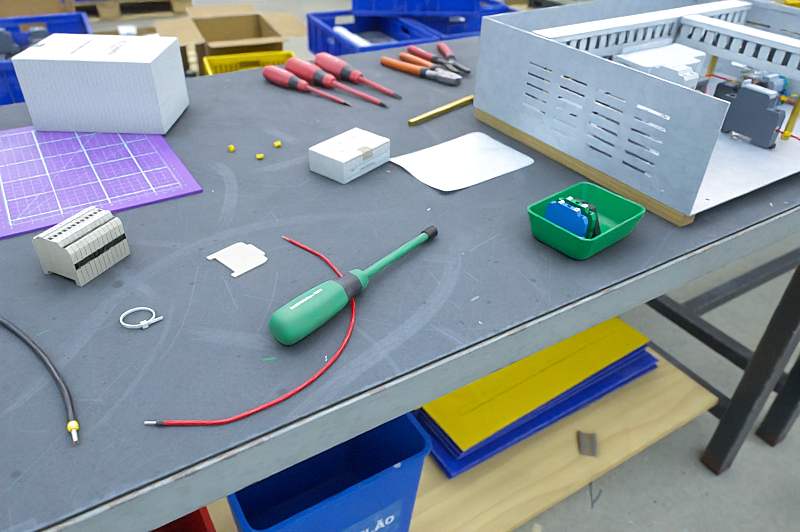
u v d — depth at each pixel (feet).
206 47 8.637
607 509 4.429
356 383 1.582
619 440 4.130
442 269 2.009
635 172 2.365
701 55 2.746
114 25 14.674
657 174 2.284
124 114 2.737
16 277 1.908
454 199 2.399
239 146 2.741
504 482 3.835
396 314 1.814
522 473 3.893
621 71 2.283
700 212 2.371
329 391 1.557
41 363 1.608
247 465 1.448
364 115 3.084
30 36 8.028
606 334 4.636
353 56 3.891
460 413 3.959
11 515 1.254
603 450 4.059
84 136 2.755
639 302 2.105
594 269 2.035
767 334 3.997
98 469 1.349
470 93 3.394
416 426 2.933
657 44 2.806
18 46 7.980
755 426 5.103
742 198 2.475
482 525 3.591
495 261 2.056
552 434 4.155
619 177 2.437
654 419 4.290
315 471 3.681
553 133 2.670
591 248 2.013
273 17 9.883
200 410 1.494
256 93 3.296
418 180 2.522
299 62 3.440
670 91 2.138
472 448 3.811
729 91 3.093
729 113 2.803
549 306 1.867
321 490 3.732
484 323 1.792
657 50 2.772
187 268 1.973
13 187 2.353
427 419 4.042
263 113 3.067
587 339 4.588
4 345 1.659
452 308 1.845
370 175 2.546
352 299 1.851
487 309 1.846
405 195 2.414
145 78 2.642
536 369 4.308
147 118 2.748
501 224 2.254
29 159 2.552
